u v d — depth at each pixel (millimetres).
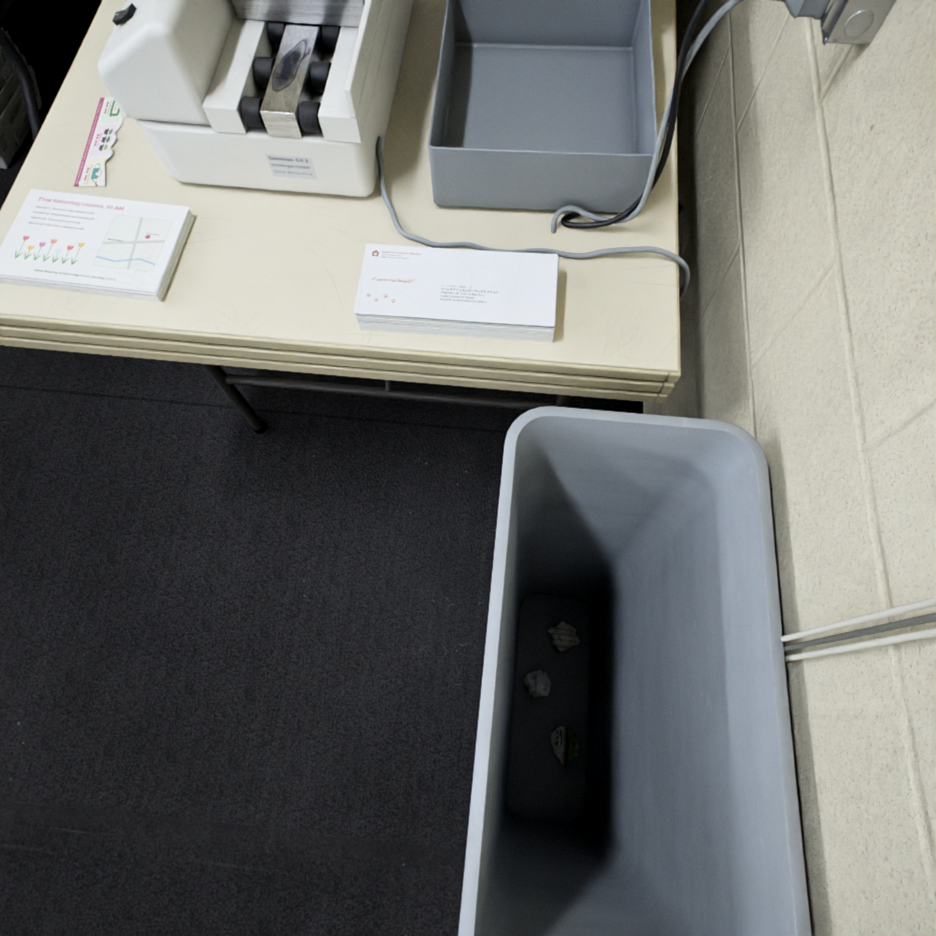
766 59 836
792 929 504
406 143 888
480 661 1307
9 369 1594
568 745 1204
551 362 753
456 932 1133
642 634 970
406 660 1310
